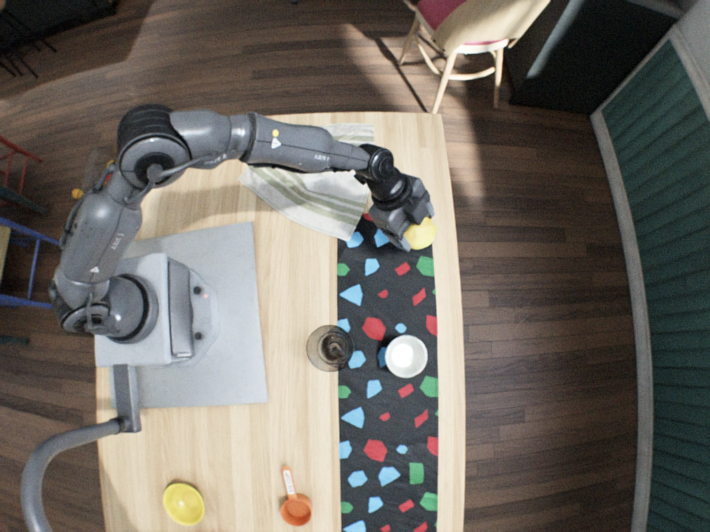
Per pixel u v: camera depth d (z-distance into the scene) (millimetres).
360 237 786
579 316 1593
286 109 1853
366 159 462
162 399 697
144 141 265
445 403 707
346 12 2042
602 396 1500
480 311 1605
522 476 1425
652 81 1286
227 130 320
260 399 700
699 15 903
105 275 381
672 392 1254
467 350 1566
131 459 672
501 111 1856
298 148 381
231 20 2046
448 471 673
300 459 682
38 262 1668
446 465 677
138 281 552
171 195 814
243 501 658
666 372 1311
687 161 1161
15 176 1810
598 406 1489
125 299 500
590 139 1826
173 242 777
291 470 641
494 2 1019
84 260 341
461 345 734
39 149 1850
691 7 928
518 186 1747
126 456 673
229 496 660
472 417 1497
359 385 716
